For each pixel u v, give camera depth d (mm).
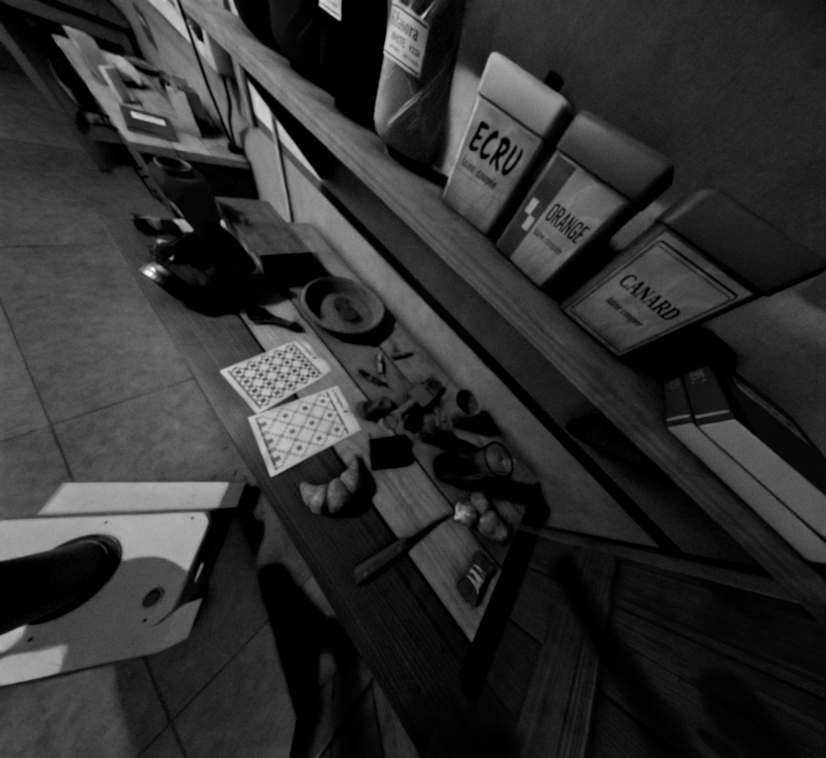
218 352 445
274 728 655
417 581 373
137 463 834
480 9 267
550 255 228
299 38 318
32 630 480
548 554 623
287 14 303
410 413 546
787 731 241
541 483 618
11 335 886
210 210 519
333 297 647
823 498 142
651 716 301
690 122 208
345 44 270
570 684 366
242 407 410
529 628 489
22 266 1025
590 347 219
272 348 495
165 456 874
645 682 328
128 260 474
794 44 165
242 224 554
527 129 202
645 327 200
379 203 538
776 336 231
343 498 354
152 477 830
